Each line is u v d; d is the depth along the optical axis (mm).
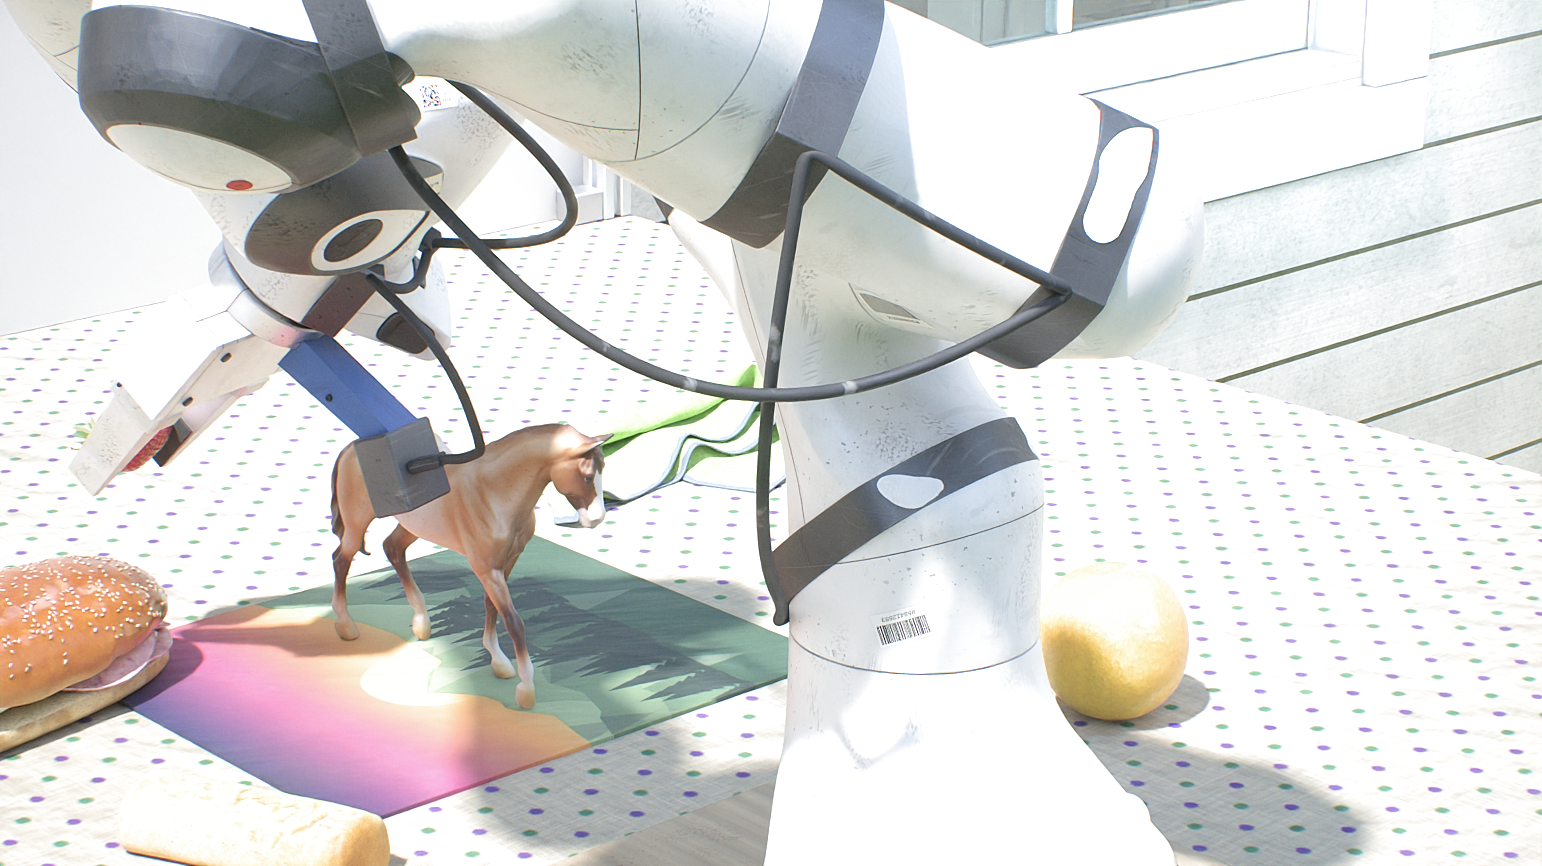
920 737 1362
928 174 1238
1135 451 2136
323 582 1893
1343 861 1543
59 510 2010
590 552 1944
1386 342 3904
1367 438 2165
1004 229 1250
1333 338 3826
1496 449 4130
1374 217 3826
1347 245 3802
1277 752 1666
